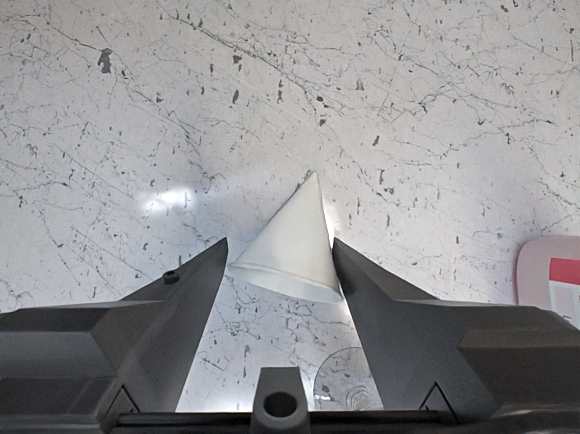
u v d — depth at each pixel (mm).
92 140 175
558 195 167
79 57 182
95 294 163
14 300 163
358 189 169
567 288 127
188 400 155
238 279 163
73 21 185
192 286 85
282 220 128
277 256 107
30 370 50
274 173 171
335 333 158
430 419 52
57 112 177
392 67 178
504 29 181
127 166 172
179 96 178
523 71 177
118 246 166
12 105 178
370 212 167
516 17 182
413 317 61
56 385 50
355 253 103
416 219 166
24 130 176
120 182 171
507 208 166
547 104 174
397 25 182
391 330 72
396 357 70
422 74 178
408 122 174
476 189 168
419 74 178
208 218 168
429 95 176
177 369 78
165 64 181
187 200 169
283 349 158
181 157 173
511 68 177
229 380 156
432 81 177
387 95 176
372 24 182
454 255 163
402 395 68
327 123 174
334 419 52
